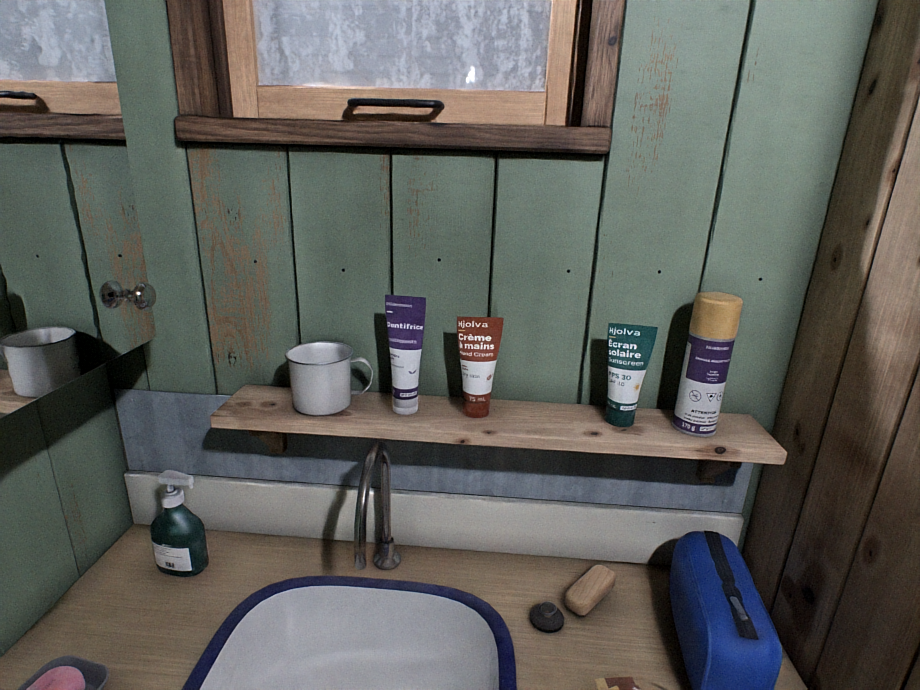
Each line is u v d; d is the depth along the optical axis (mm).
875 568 569
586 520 850
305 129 687
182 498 794
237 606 760
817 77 641
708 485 828
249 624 753
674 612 724
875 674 560
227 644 706
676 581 738
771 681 597
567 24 699
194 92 697
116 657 681
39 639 702
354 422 725
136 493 901
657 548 858
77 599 766
